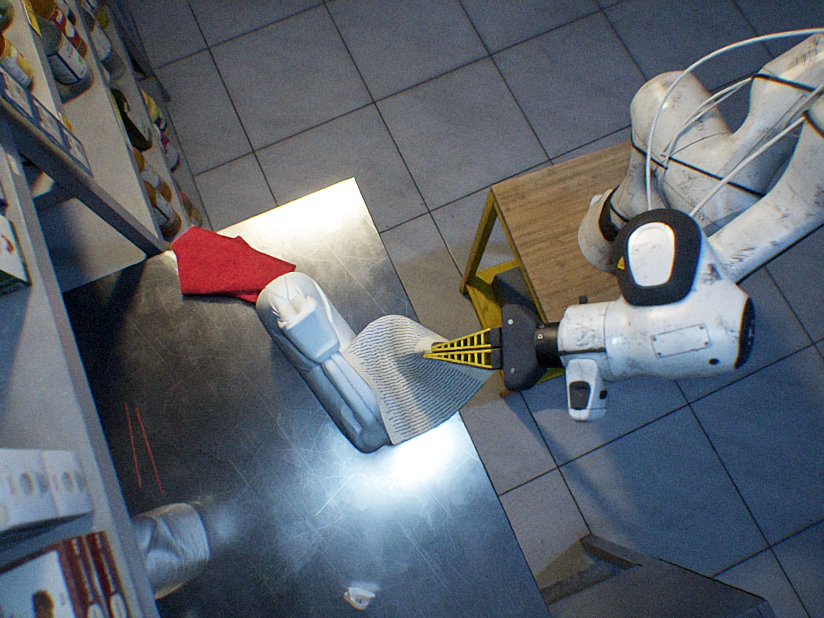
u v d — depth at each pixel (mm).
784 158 789
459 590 947
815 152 601
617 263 647
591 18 2189
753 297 1931
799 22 2176
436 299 1941
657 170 869
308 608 943
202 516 978
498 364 732
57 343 599
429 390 894
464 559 958
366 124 2095
